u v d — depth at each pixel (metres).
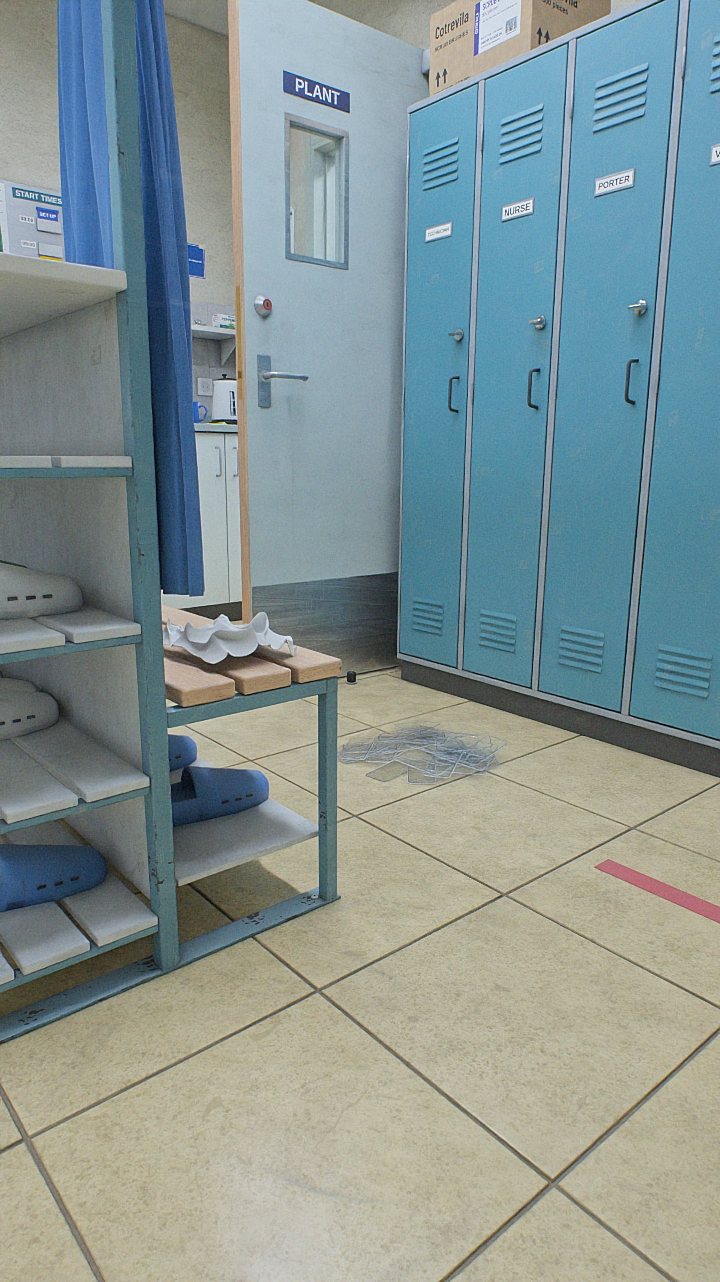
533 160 2.090
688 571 1.929
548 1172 0.869
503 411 2.286
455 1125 0.931
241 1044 1.059
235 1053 1.043
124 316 0.988
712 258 1.777
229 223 3.904
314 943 1.283
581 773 1.988
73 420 1.180
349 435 2.649
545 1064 1.027
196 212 3.787
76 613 1.145
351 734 2.258
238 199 2.267
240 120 2.218
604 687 2.159
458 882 1.472
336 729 1.334
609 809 1.784
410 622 2.713
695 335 1.832
